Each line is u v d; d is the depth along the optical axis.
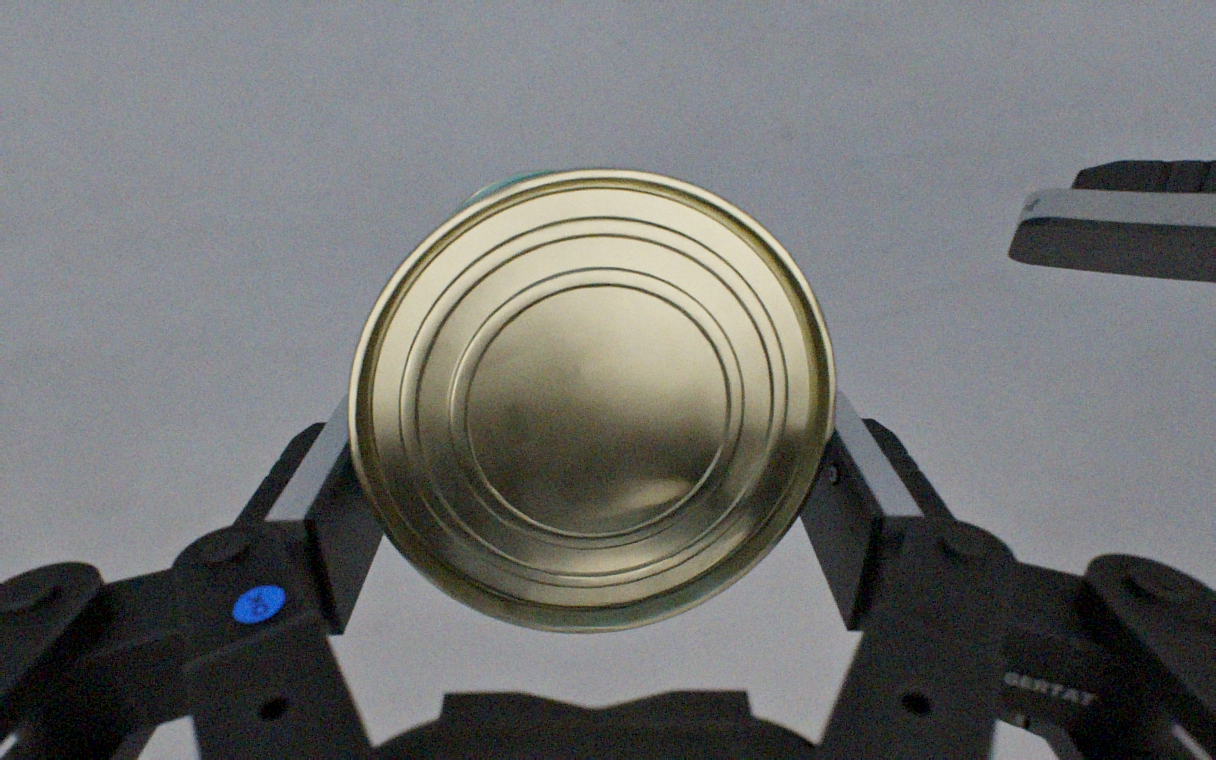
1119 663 0.081
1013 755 0.406
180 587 0.082
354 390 0.097
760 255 0.103
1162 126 0.424
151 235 0.391
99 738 0.086
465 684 0.391
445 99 0.402
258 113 0.396
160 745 0.381
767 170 0.411
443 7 0.404
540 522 0.111
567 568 0.114
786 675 0.400
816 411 0.111
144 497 0.385
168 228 0.391
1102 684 0.083
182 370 0.389
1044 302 0.416
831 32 0.415
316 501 0.097
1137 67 0.424
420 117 0.401
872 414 0.409
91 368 0.386
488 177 0.402
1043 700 0.086
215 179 0.393
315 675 0.065
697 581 0.118
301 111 0.397
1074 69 0.422
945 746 0.059
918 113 0.417
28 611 0.079
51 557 0.382
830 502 0.111
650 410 0.108
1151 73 0.424
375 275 0.396
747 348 0.107
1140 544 0.414
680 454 0.111
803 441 0.113
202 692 0.064
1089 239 0.121
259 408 0.390
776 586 0.402
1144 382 0.418
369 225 0.397
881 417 0.409
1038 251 0.131
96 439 0.385
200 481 0.387
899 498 0.097
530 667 0.393
